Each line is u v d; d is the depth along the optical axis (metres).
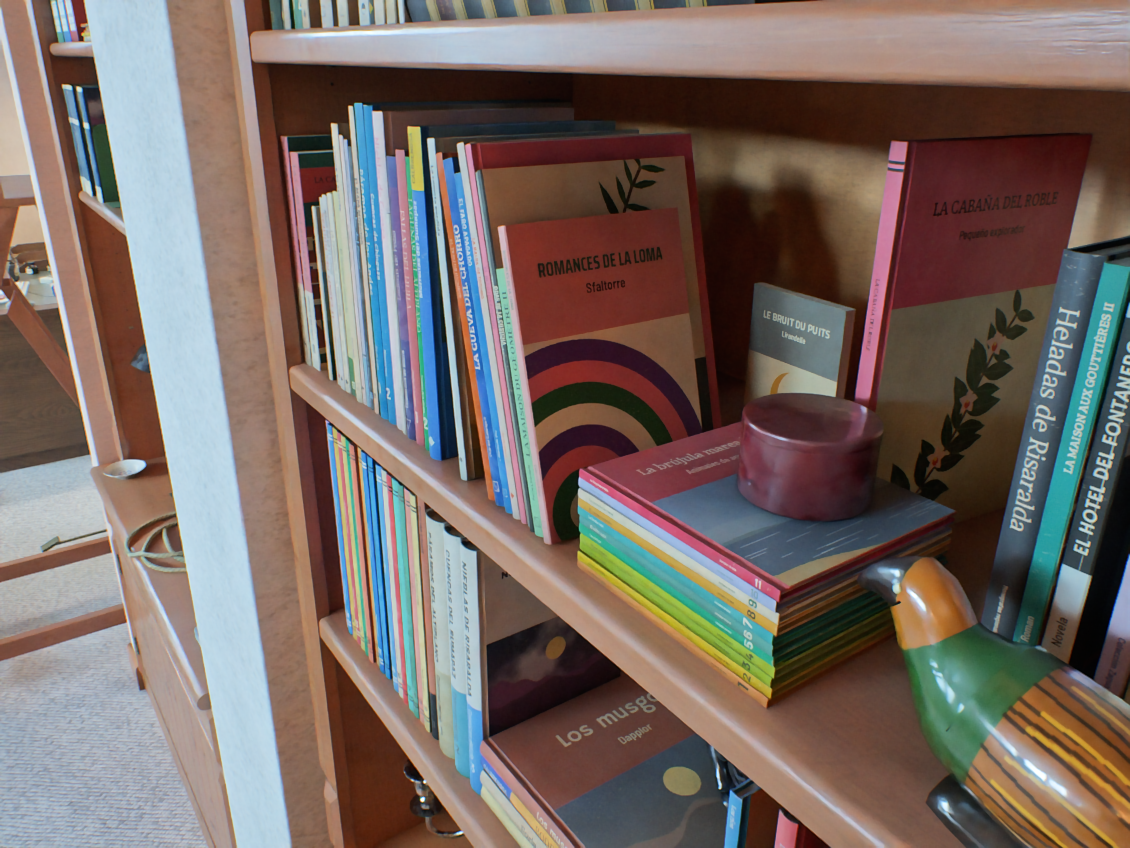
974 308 0.576
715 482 0.546
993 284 0.577
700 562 0.481
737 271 0.908
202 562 1.334
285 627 1.124
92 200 2.051
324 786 1.242
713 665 0.491
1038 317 0.612
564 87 1.060
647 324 0.645
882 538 0.484
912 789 0.412
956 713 0.369
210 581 1.311
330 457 0.987
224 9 0.863
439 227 0.649
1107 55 0.248
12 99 5.156
